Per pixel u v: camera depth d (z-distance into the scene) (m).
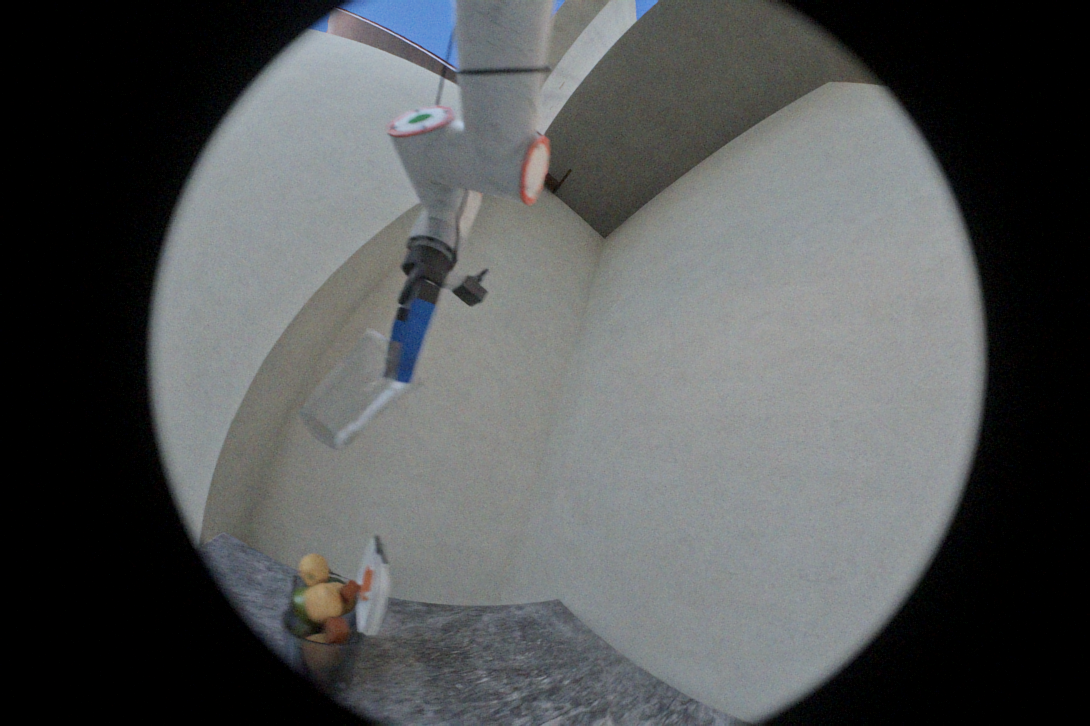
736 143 0.875
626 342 0.921
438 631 0.191
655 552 0.395
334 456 0.490
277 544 0.245
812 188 0.404
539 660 0.187
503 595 0.641
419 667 0.104
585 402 0.944
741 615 0.186
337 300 0.503
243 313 0.236
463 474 0.754
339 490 0.465
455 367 0.858
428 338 0.815
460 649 0.169
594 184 1.554
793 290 0.413
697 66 0.600
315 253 0.388
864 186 0.237
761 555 0.236
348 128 0.446
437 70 0.992
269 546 0.220
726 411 0.454
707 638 0.191
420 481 0.650
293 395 0.426
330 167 0.411
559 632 0.275
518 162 0.159
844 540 0.139
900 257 0.168
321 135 0.368
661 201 1.360
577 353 1.241
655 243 1.135
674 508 0.429
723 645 0.163
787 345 0.388
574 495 0.703
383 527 0.512
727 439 0.419
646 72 0.733
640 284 1.057
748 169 0.713
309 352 0.456
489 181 0.178
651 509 0.472
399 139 0.130
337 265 0.431
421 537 0.577
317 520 0.377
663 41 0.523
